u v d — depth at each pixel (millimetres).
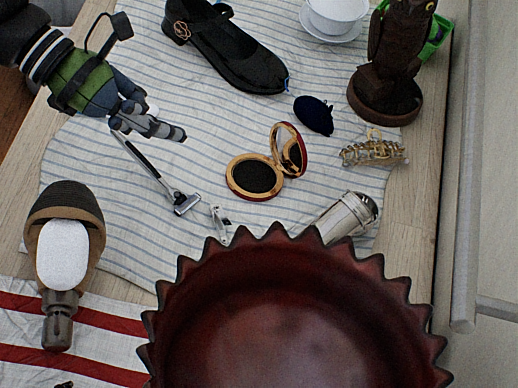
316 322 897
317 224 1114
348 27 1390
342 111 1328
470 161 636
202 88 1309
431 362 797
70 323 1001
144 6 1400
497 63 1128
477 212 608
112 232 1122
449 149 1288
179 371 837
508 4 1152
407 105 1315
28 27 952
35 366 993
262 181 1207
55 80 970
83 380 992
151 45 1348
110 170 1184
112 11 1382
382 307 848
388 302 843
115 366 1009
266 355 892
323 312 894
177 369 835
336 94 1349
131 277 1083
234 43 1356
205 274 830
